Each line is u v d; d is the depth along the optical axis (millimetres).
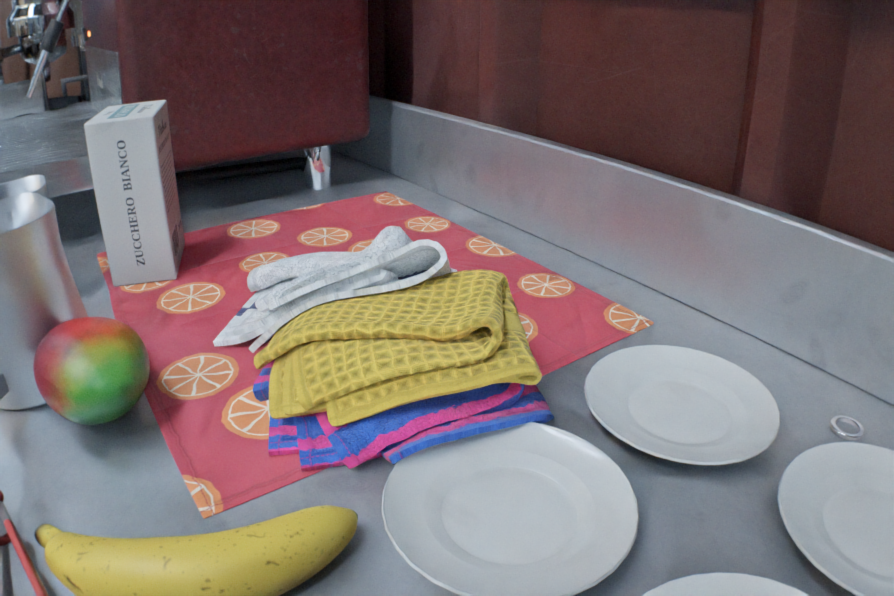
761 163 440
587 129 629
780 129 419
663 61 530
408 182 826
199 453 333
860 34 377
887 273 355
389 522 275
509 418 336
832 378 403
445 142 737
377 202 744
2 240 319
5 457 315
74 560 218
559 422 367
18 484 296
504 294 413
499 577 250
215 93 638
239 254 595
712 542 276
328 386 329
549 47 643
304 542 244
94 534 272
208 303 499
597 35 584
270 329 390
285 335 361
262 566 229
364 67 733
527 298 515
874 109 385
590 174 562
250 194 778
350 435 326
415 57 850
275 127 695
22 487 295
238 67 642
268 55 657
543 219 630
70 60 1929
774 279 431
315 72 698
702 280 487
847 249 377
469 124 691
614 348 445
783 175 432
